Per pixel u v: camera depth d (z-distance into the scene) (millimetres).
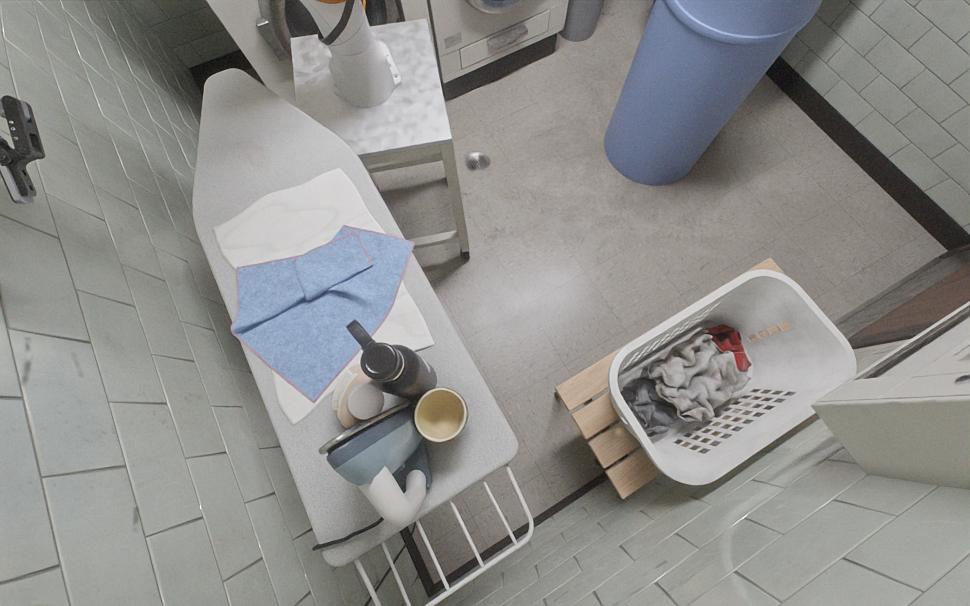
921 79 1576
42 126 762
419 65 1092
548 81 2054
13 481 429
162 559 534
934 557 452
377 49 974
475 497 1473
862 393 613
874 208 1831
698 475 843
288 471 908
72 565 439
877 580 464
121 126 1034
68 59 974
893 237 1788
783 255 1763
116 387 603
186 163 1289
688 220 1815
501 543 1385
